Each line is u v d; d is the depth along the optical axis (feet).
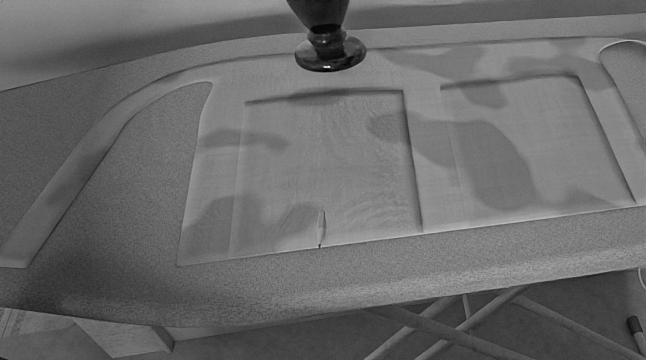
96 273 1.533
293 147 1.843
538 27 2.423
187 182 1.752
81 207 1.664
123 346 4.313
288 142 1.859
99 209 1.664
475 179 1.833
